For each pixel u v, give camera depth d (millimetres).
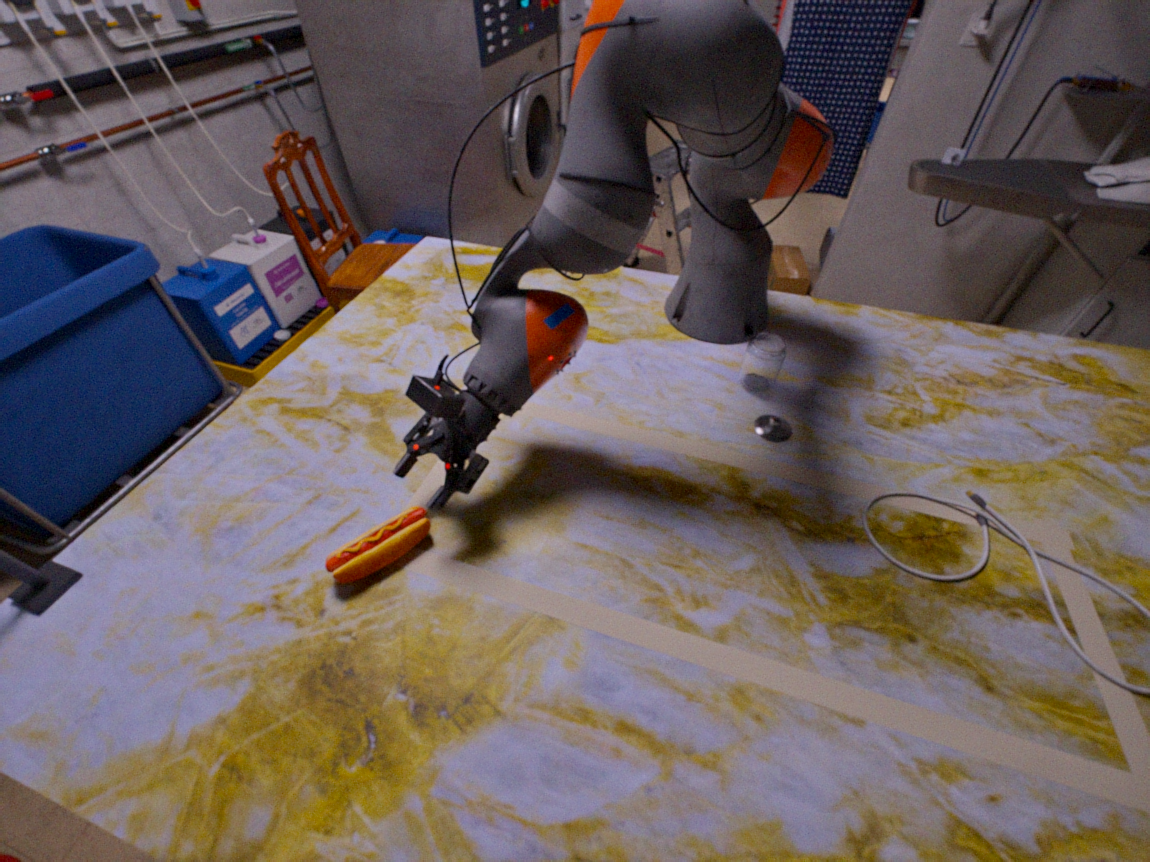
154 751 559
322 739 566
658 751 555
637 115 580
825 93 2110
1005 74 1798
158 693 601
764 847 498
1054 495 793
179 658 629
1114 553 721
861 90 2059
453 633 648
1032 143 1906
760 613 663
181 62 2051
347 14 2013
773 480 818
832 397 955
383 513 779
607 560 719
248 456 863
